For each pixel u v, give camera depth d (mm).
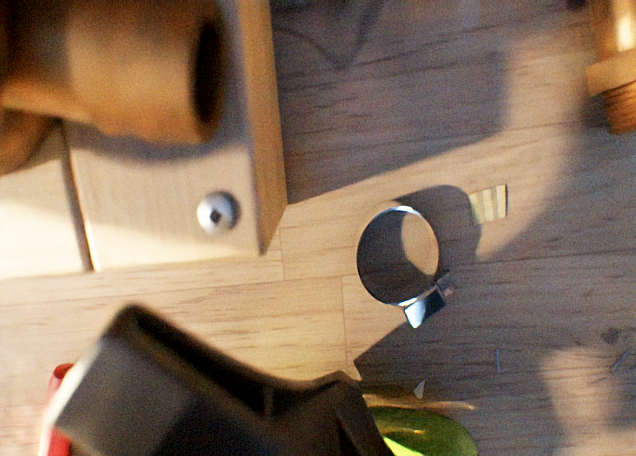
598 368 155
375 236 147
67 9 55
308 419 108
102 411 57
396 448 136
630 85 109
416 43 130
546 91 131
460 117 135
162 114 59
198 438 61
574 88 131
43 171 90
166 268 154
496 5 126
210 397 59
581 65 129
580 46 128
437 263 135
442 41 129
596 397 158
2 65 54
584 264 145
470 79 132
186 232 92
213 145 87
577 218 141
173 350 65
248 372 76
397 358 158
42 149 89
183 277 155
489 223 143
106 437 59
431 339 155
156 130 61
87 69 56
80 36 54
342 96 135
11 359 168
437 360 157
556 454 165
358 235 140
